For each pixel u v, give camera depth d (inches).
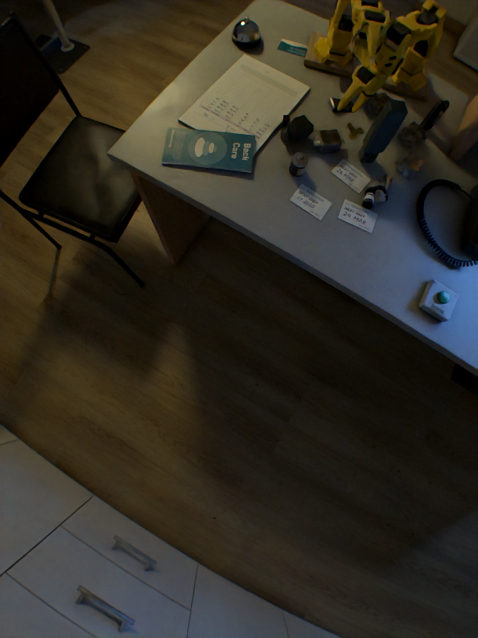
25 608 21.11
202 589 36.69
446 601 43.82
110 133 39.63
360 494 47.55
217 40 29.14
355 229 24.99
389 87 28.27
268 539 45.80
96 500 42.57
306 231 24.79
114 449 47.90
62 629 21.28
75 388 49.63
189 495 46.86
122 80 63.18
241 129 26.37
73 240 54.93
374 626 42.98
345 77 28.62
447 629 42.69
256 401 50.18
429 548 45.82
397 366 52.05
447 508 47.25
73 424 48.44
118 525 40.05
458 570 44.99
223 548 45.33
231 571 44.61
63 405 48.99
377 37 15.65
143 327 52.07
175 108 27.00
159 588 32.76
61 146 38.91
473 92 66.99
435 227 25.35
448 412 50.64
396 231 25.10
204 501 46.74
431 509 47.20
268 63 28.61
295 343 52.33
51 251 54.38
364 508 47.10
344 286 23.98
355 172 26.07
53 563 27.50
